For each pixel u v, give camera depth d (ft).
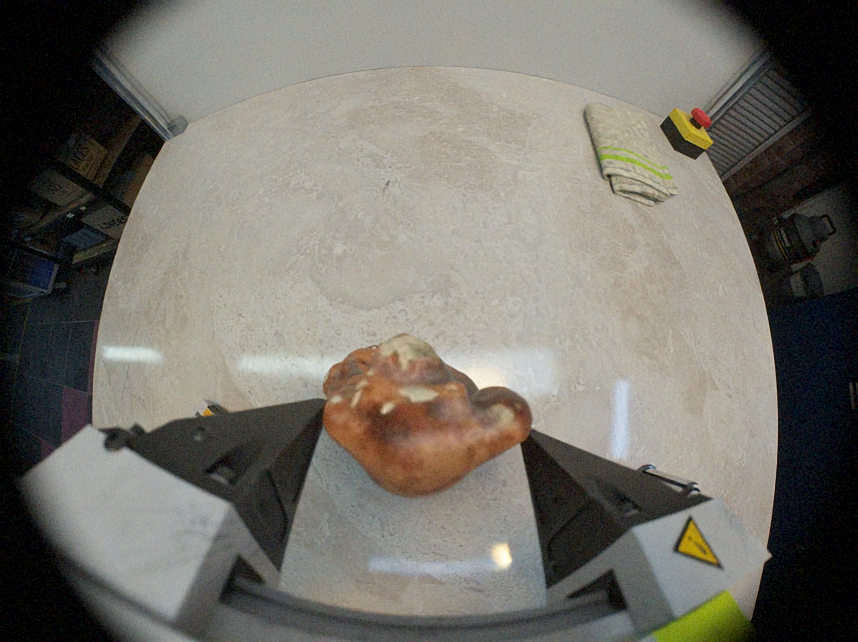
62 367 2.889
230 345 0.745
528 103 0.961
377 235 0.811
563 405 0.728
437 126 0.907
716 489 0.651
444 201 0.836
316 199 0.838
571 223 0.833
